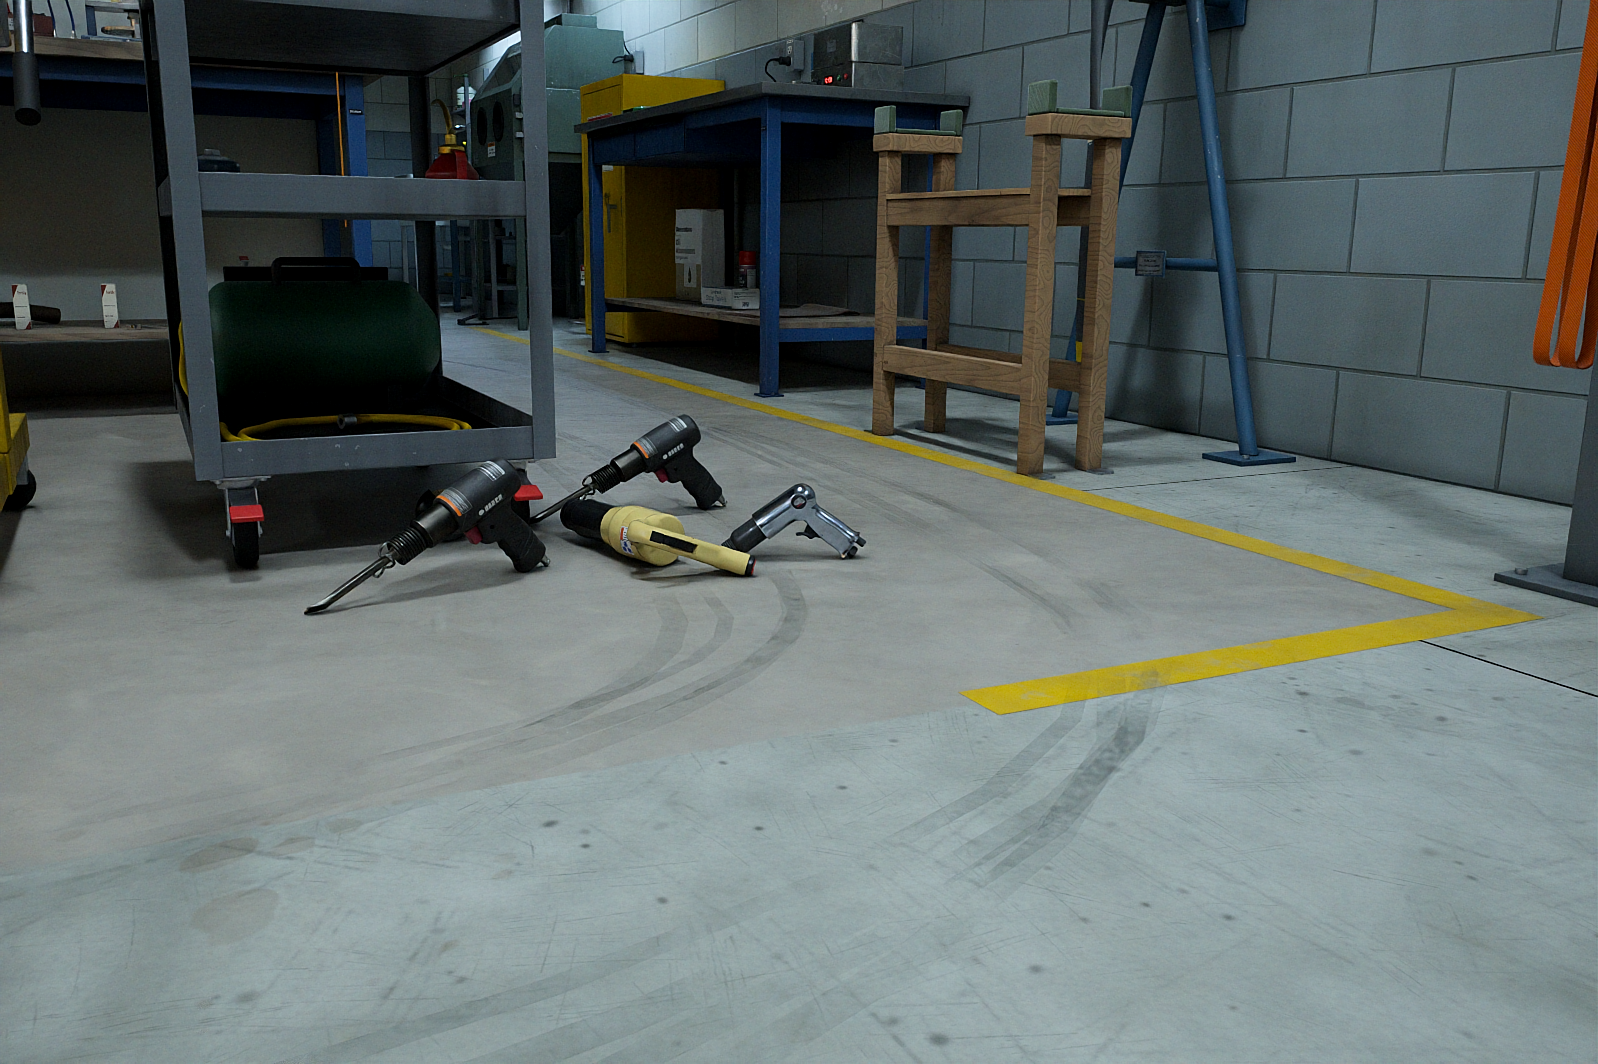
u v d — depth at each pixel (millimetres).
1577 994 848
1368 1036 800
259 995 829
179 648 1515
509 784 1151
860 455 2920
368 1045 779
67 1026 794
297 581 1811
